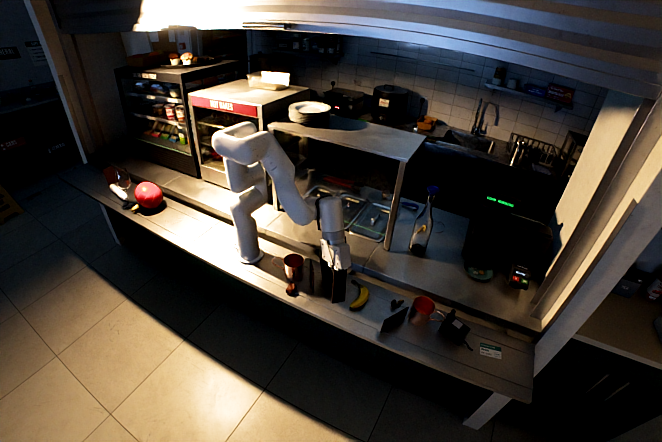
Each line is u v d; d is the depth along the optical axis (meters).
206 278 2.107
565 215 1.223
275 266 1.363
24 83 3.363
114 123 2.198
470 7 0.725
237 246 1.384
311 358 1.919
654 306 1.136
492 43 0.749
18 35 3.143
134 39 1.925
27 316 1.894
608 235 0.792
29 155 3.289
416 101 2.936
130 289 2.227
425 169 2.671
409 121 2.910
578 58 0.664
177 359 1.819
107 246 2.590
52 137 3.480
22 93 3.367
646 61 0.599
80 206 3.064
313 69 3.242
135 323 1.990
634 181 0.720
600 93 2.120
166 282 2.324
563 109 2.330
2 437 1.286
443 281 1.267
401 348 1.069
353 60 2.997
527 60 0.715
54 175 3.606
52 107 3.363
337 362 1.906
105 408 1.495
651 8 0.552
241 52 6.644
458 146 2.478
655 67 0.594
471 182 2.531
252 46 3.415
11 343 1.710
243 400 1.660
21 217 2.830
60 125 3.525
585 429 1.280
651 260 1.190
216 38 5.868
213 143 0.988
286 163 0.989
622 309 1.123
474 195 2.576
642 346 0.971
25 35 3.202
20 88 3.342
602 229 0.833
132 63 1.684
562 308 0.955
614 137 0.907
